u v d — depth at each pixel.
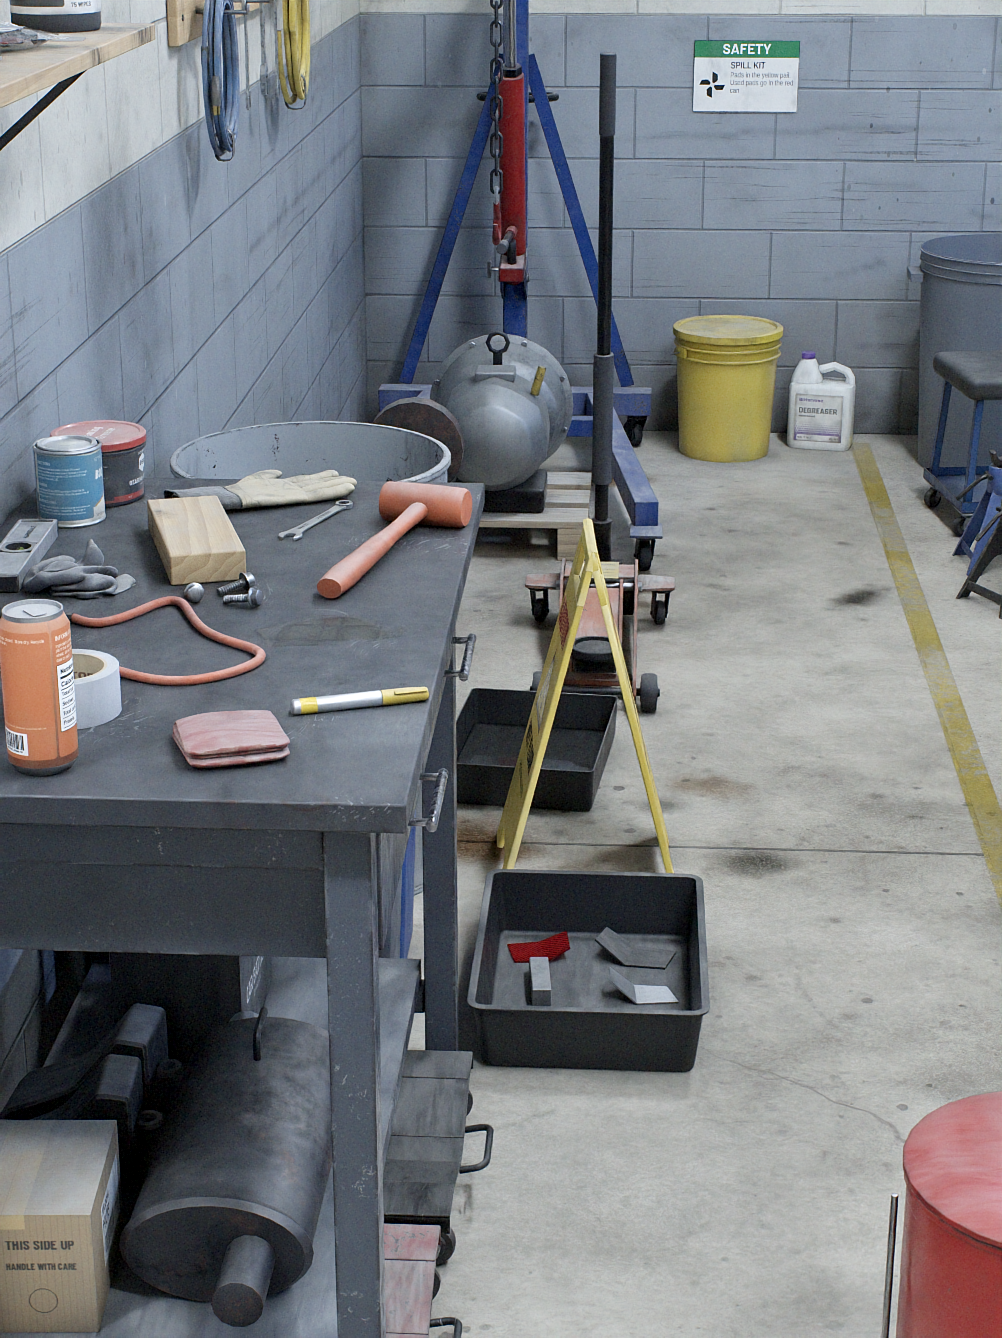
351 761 2.173
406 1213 2.874
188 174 4.122
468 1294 2.876
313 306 5.755
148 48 3.765
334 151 6.091
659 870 4.038
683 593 5.486
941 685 4.899
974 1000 3.592
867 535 5.931
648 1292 2.880
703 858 4.085
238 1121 2.642
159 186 3.874
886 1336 2.449
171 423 4.016
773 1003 3.584
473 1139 3.215
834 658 5.060
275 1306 2.525
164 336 3.941
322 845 2.146
